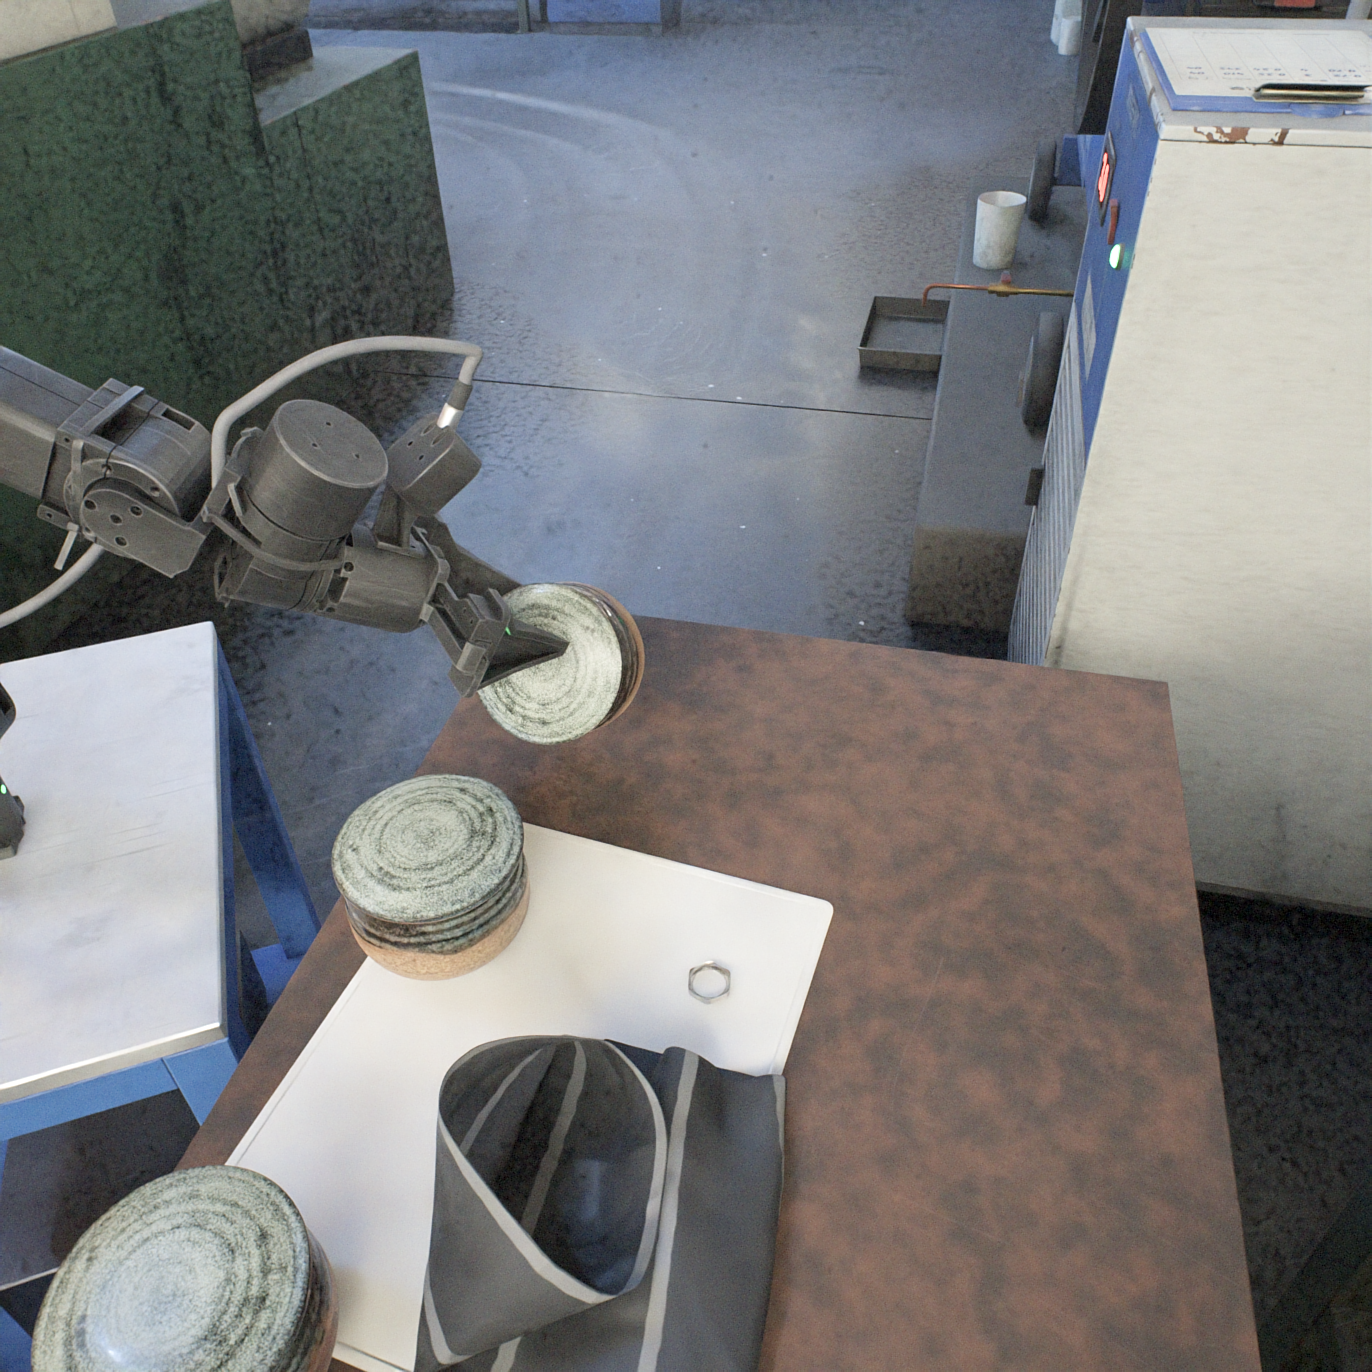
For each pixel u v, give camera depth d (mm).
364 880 601
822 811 754
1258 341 986
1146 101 1019
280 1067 615
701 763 792
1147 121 995
